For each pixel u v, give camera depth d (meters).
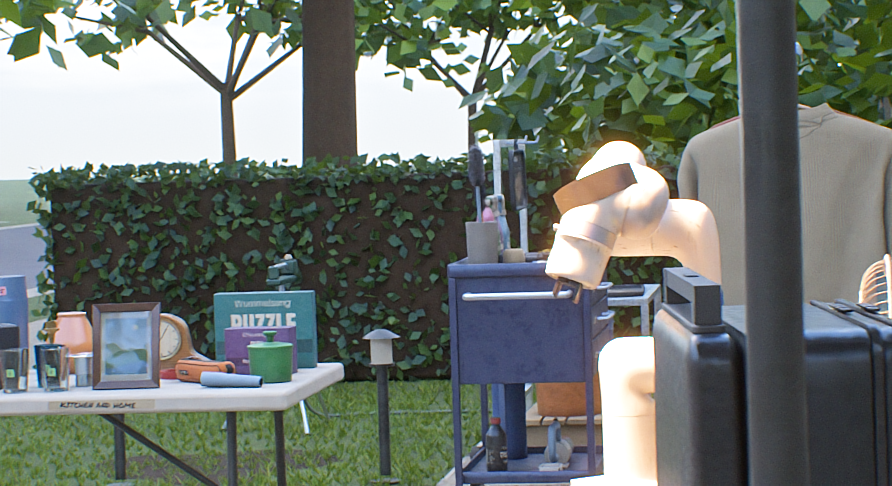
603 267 3.294
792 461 1.707
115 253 13.995
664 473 2.590
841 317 2.568
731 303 5.340
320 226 13.821
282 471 6.531
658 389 2.627
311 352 6.456
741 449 2.349
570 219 3.291
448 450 10.469
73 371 6.525
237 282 13.903
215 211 13.902
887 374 2.332
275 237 13.860
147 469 10.318
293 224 13.842
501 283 8.322
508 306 8.322
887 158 5.280
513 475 8.362
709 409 2.333
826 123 5.300
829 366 2.331
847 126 5.294
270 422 11.772
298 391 6.005
